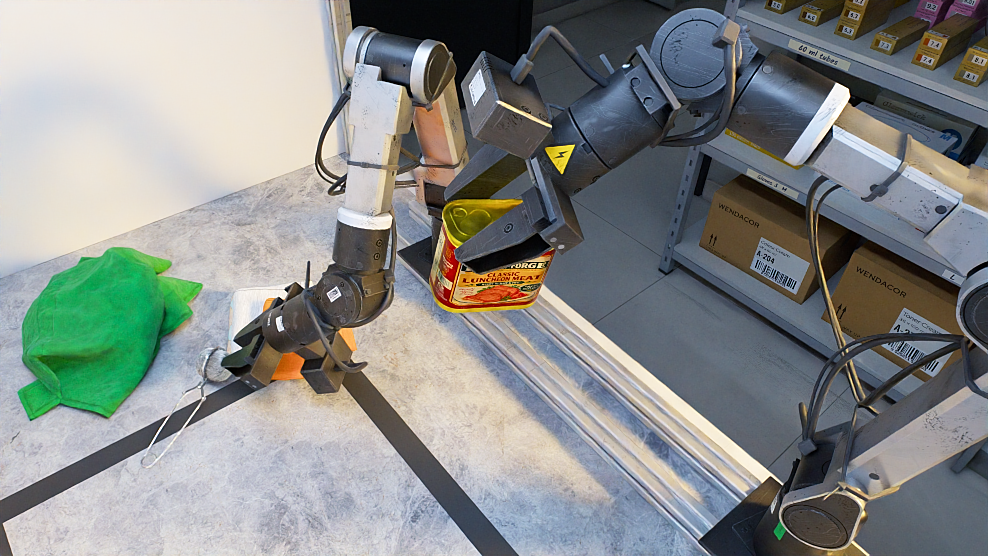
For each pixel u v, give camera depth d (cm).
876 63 145.1
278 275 108.8
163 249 112.7
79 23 94.7
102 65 99.3
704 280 219.0
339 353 87.9
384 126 70.6
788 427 179.0
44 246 108.4
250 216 119.4
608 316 206.5
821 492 60.4
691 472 84.9
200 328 100.3
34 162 100.8
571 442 87.7
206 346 97.9
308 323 78.7
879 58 145.5
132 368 91.8
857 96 194.6
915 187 43.8
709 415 181.2
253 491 81.7
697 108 47.9
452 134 85.5
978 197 43.0
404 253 107.8
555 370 96.1
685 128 286.1
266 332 82.1
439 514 80.2
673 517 79.2
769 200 196.7
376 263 75.2
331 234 116.4
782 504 64.1
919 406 54.2
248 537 77.6
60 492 81.0
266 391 92.4
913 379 176.0
